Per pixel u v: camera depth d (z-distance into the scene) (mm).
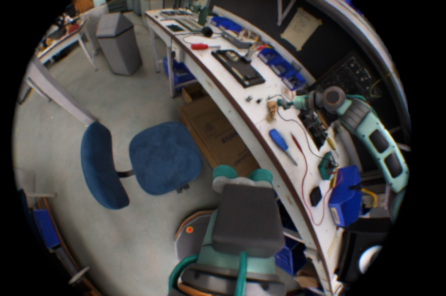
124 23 665
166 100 1252
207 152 993
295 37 557
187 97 1167
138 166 550
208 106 1106
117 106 1069
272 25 625
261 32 739
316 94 234
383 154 80
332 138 554
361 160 499
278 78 564
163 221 847
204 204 989
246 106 399
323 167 374
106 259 533
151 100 1203
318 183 381
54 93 349
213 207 999
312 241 335
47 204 379
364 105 119
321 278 274
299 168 373
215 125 1051
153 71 1360
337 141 542
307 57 585
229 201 52
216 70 432
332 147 494
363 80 250
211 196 1030
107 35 636
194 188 1018
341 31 261
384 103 224
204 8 448
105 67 1190
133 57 1117
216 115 1093
